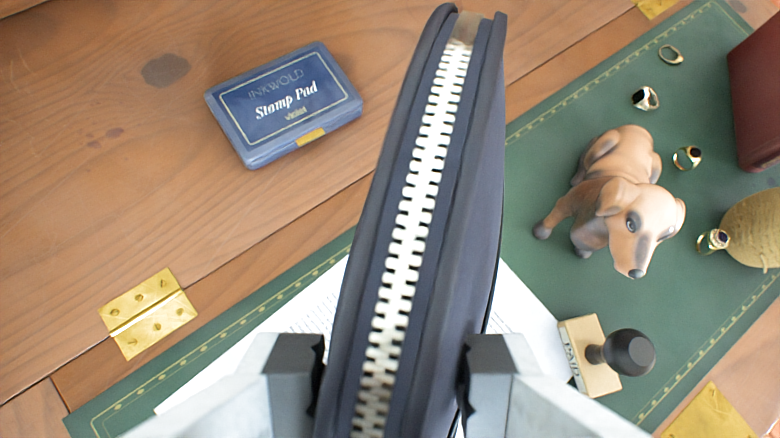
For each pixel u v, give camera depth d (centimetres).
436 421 8.4
